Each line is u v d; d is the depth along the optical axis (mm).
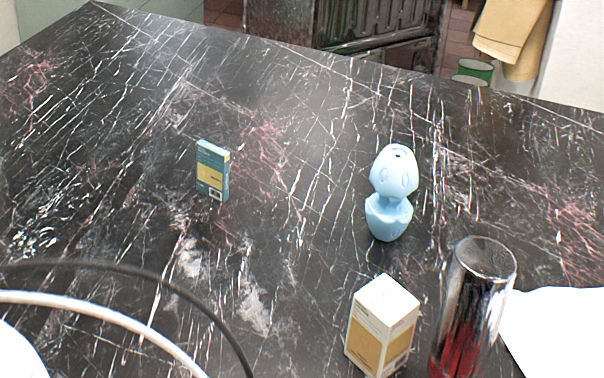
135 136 1304
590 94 1540
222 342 871
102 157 1240
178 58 1601
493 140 1301
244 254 1019
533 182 1181
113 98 1431
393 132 1325
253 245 1037
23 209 1104
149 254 1016
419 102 1430
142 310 918
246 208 1116
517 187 1168
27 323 892
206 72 1541
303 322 902
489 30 1630
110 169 1207
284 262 1005
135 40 1685
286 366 838
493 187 1169
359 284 965
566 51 1524
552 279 971
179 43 1673
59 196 1136
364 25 2801
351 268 994
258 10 3071
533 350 844
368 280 972
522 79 1646
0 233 1050
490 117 1377
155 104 1412
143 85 1483
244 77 1522
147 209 1111
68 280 965
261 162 1233
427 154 1259
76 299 933
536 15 1558
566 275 978
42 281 962
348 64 1583
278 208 1117
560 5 1512
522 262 1003
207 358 848
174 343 869
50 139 1289
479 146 1282
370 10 2776
